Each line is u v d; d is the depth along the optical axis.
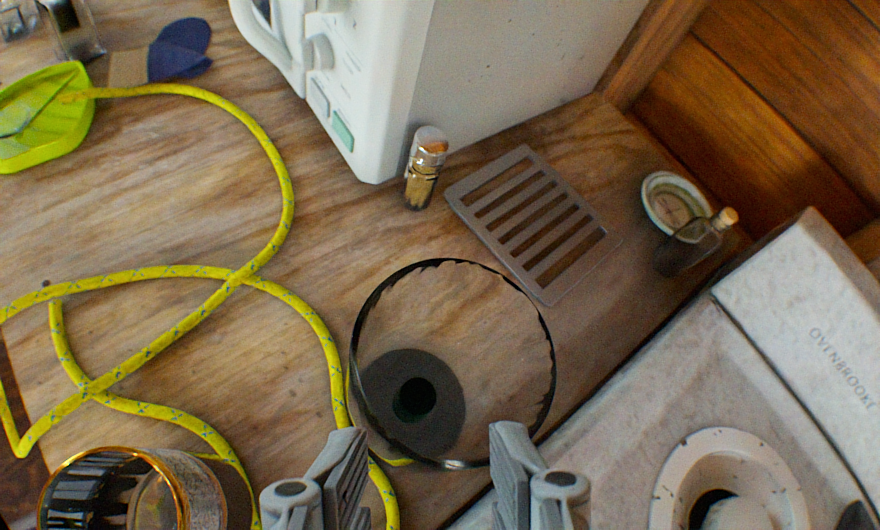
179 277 0.348
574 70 0.482
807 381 0.397
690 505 0.357
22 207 0.340
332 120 0.399
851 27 0.439
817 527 0.350
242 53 0.484
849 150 0.502
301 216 0.402
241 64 0.475
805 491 0.366
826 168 0.535
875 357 0.362
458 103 0.390
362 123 0.355
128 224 0.359
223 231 0.377
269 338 0.343
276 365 0.335
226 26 0.500
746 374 0.413
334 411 0.323
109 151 0.387
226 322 0.341
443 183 0.459
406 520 0.304
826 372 0.387
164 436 0.292
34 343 0.295
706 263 0.494
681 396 0.386
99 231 0.349
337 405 0.323
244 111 0.445
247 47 0.490
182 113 0.426
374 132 0.359
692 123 0.662
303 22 0.374
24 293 0.309
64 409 0.267
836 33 0.457
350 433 0.151
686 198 0.522
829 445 0.380
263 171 0.415
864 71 0.449
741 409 0.394
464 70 0.355
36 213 0.341
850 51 0.453
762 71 0.549
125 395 0.297
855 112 0.478
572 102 0.576
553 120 0.549
